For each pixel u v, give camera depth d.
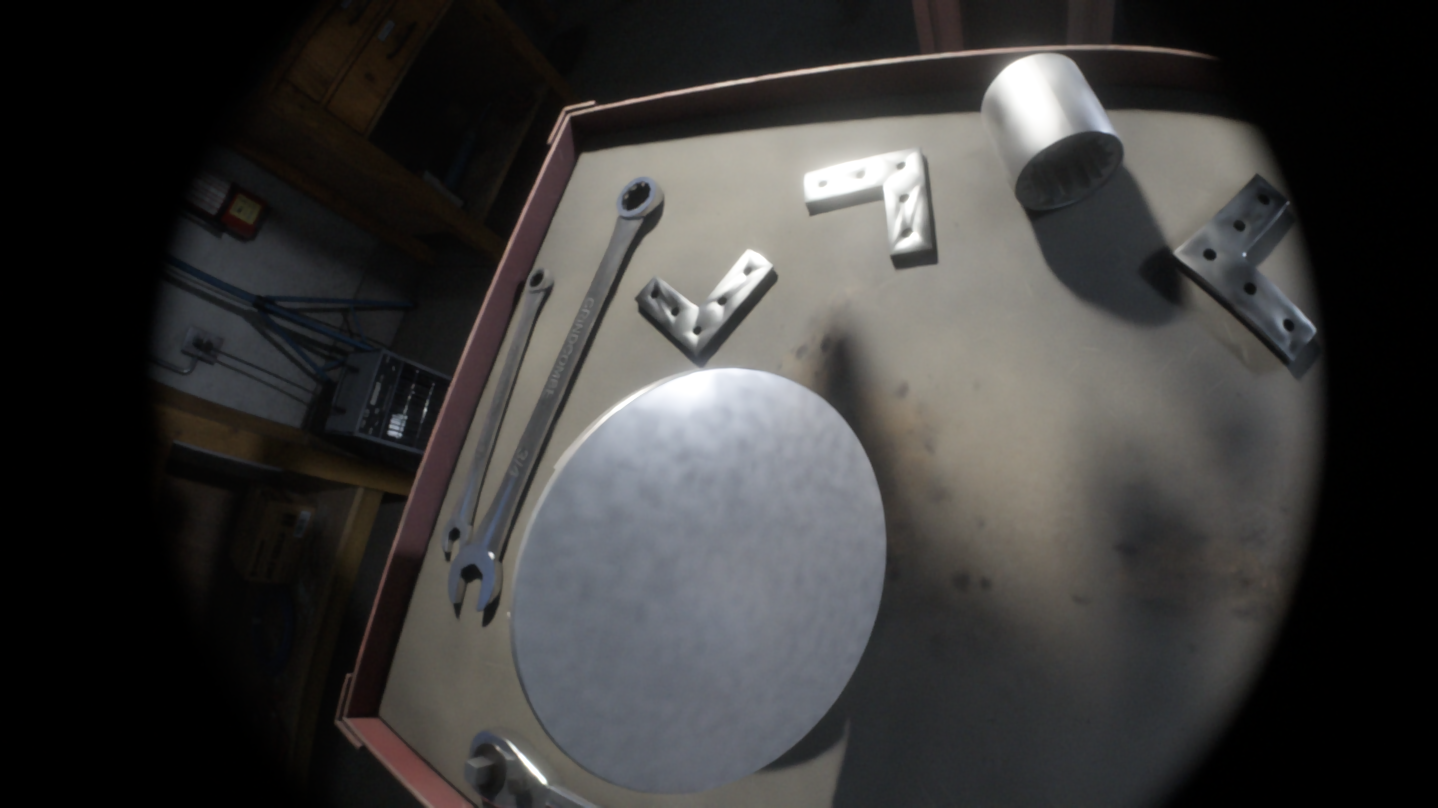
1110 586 0.163
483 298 1.771
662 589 0.138
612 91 1.851
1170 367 0.174
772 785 0.188
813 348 0.239
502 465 0.302
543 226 0.356
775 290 0.259
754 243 0.274
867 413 0.218
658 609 0.137
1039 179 0.209
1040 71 0.184
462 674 0.268
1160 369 0.176
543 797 0.212
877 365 0.224
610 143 0.358
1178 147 0.194
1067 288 0.199
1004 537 0.183
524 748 0.230
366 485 1.403
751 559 0.153
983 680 0.171
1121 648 0.156
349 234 1.769
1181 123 0.196
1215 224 0.176
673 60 1.754
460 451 0.323
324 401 1.763
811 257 0.256
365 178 1.463
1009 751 0.160
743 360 0.254
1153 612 0.155
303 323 1.452
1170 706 0.143
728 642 0.149
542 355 0.317
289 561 1.407
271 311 1.412
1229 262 0.170
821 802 0.179
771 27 1.592
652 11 1.937
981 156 0.233
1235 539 0.149
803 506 0.165
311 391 1.578
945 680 0.176
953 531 0.191
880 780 0.174
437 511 0.316
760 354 0.251
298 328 1.668
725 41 1.667
